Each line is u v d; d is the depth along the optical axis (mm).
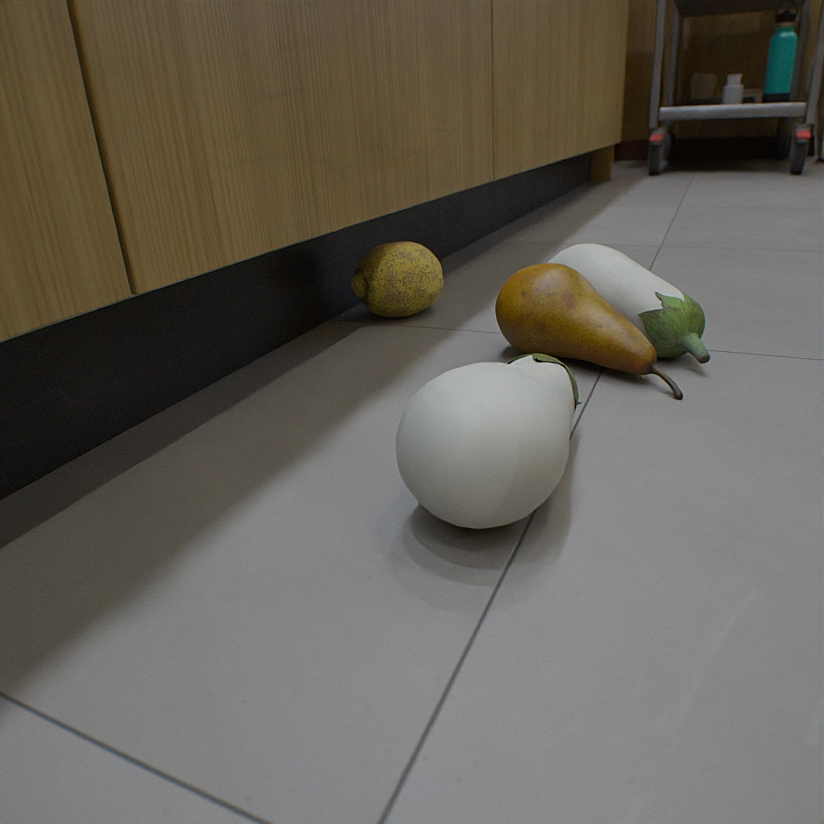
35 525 324
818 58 1661
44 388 365
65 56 269
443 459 254
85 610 262
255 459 377
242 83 372
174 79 326
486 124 764
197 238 356
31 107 259
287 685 221
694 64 2376
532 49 900
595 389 444
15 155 256
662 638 230
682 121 2470
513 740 196
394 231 748
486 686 216
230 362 512
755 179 1695
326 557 287
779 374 450
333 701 214
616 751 190
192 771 192
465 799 179
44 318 278
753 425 380
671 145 2389
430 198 641
